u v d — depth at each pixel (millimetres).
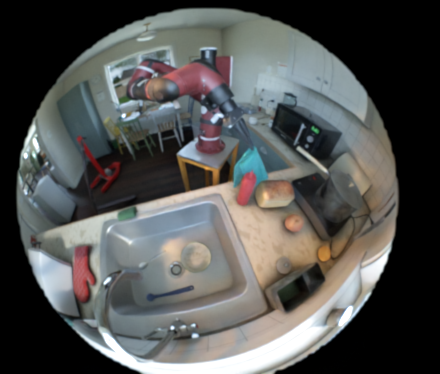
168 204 596
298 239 470
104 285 122
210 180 1905
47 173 2602
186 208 592
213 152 782
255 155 432
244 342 174
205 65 254
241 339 203
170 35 1115
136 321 289
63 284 236
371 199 483
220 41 1447
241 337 214
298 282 332
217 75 280
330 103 618
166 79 244
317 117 708
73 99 1139
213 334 279
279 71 943
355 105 277
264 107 1514
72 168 1865
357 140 513
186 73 251
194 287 533
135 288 512
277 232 498
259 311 319
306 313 178
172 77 246
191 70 252
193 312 331
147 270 576
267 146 993
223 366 92
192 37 1278
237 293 400
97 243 468
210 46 1547
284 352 90
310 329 115
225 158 770
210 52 353
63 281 247
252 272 408
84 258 393
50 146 1100
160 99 301
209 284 542
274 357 87
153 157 2309
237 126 372
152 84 263
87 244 459
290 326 149
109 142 2329
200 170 2041
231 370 78
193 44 1447
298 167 745
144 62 359
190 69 250
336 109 590
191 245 612
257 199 571
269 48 791
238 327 288
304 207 528
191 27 992
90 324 165
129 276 189
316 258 408
